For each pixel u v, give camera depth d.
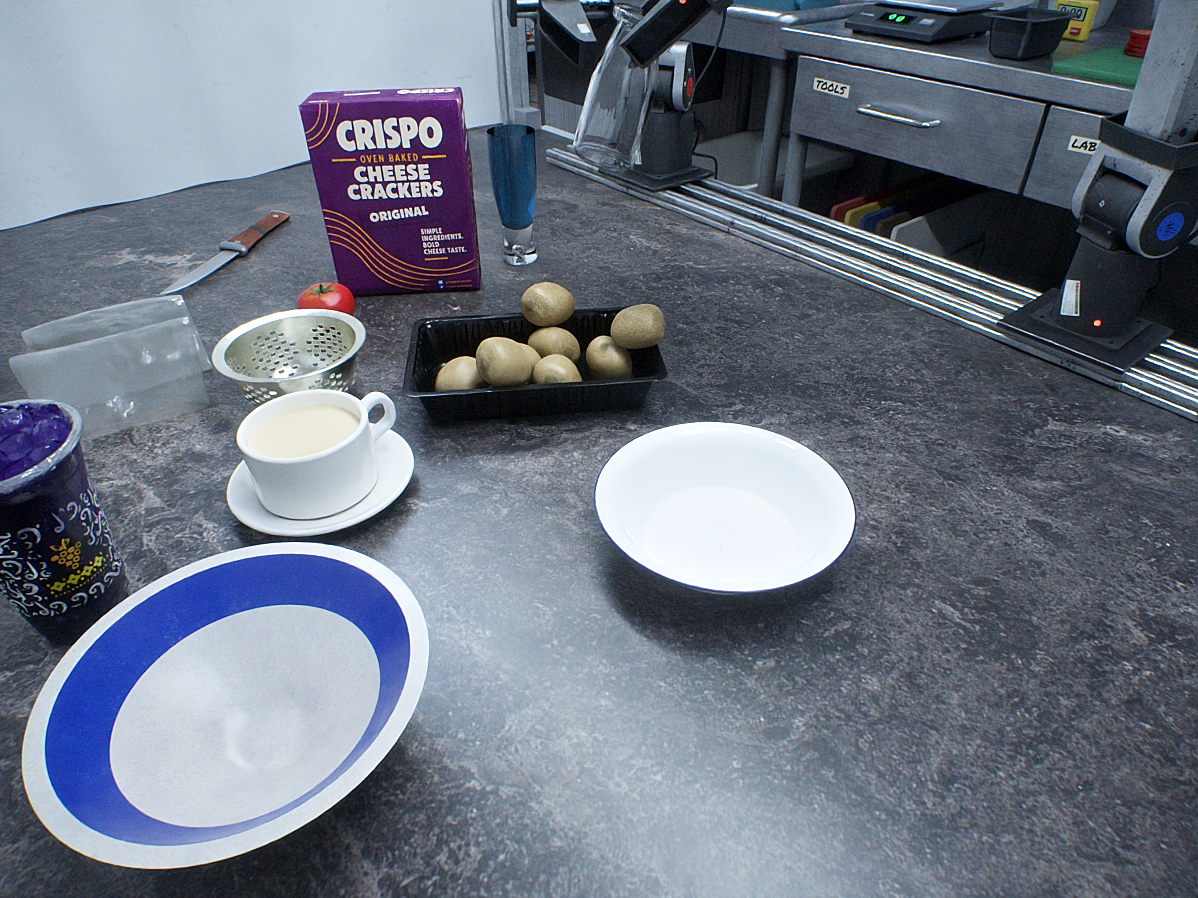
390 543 0.563
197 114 1.166
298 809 0.330
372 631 0.434
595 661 0.479
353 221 0.830
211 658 0.437
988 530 0.574
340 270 0.864
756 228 1.004
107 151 1.110
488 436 0.669
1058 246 2.008
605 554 0.554
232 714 0.430
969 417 0.693
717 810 0.402
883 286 0.892
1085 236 0.732
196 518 0.584
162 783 0.377
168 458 0.644
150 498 0.602
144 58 1.091
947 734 0.437
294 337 0.735
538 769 0.421
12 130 1.032
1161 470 0.631
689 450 0.605
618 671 0.473
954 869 0.377
